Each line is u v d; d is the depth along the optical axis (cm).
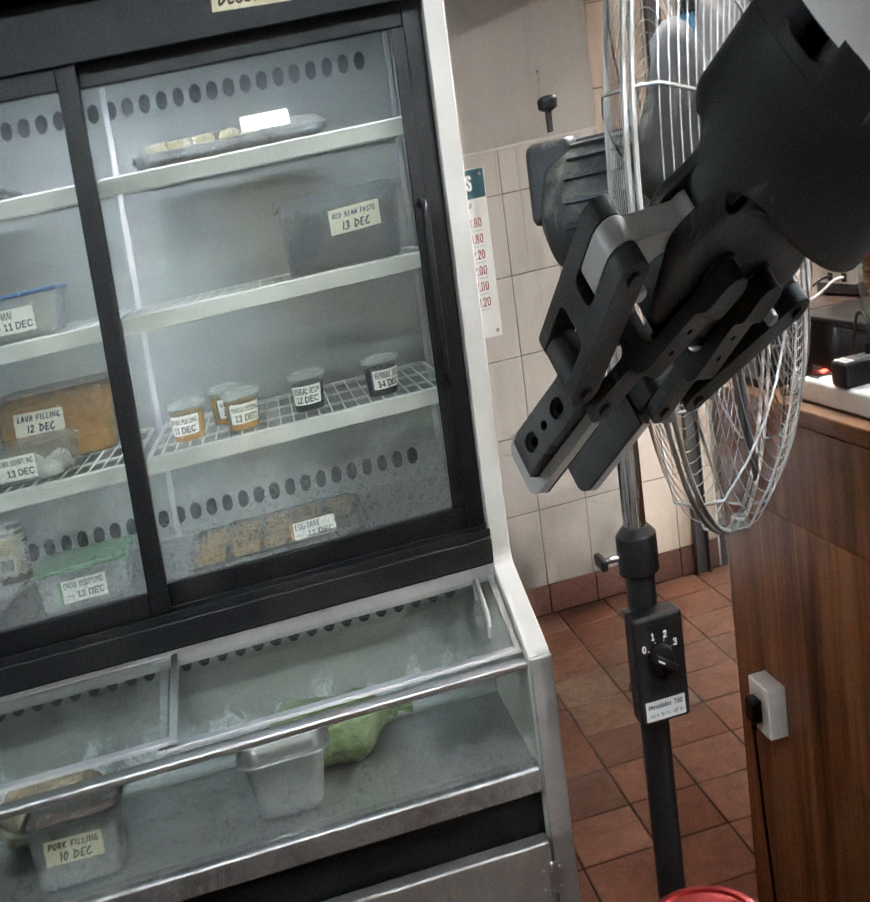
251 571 198.8
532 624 189.2
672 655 161.5
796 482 188.8
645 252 34.2
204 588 197.7
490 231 409.1
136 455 189.4
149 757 210.9
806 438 182.7
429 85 193.5
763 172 32.7
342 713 180.2
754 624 216.3
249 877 180.5
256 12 182.1
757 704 208.3
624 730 333.7
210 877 179.3
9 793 198.1
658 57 114.7
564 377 37.1
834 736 189.2
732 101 33.2
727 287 35.4
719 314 36.4
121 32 178.8
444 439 201.8
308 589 196.4
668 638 163.0
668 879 173.3
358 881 186.8
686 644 382.5
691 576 441.2
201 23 180.8
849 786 186.5
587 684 368.6
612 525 434.0
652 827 173.5
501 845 189.5
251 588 198.5
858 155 31.6
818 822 200.9
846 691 182.3
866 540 168.3
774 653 208.9
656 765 170.2
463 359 200.4
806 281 154.1
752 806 232.2
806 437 182.6
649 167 125.7
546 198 155.6
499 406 419.1
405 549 202.6
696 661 367.7
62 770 175.6
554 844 188.4
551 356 37.6
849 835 189.3
